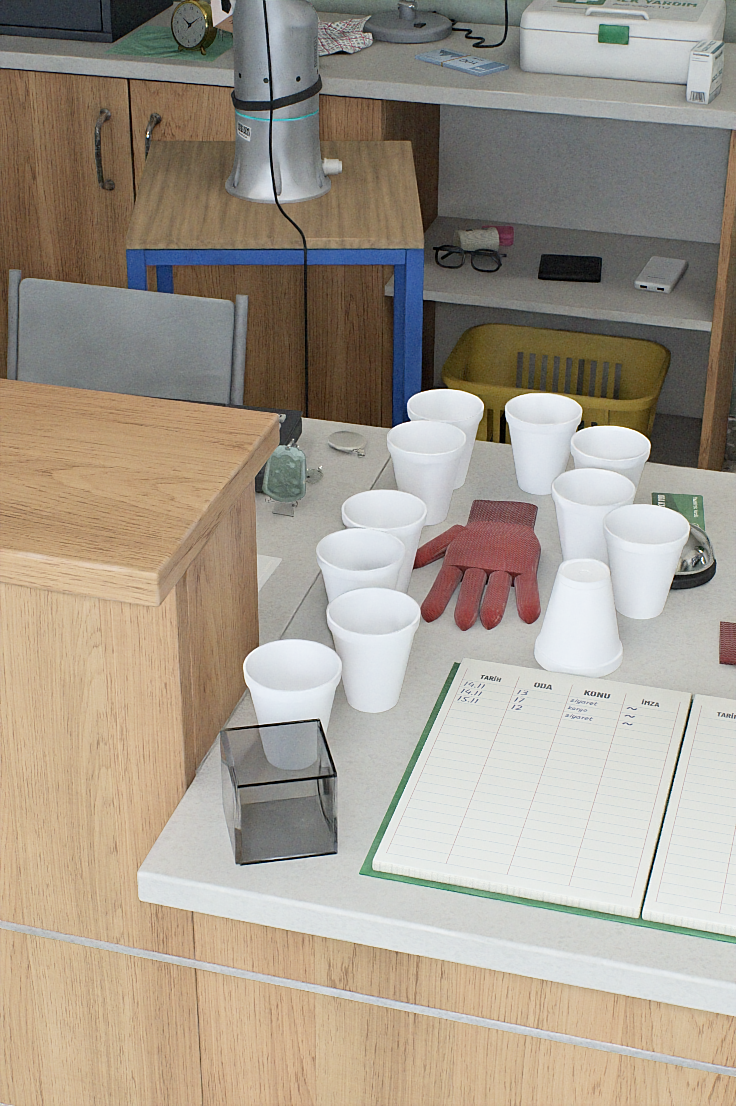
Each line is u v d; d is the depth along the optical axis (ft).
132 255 8.750
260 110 8.984
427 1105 5.356
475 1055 5.212
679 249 11.461
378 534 5.685
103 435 5.044
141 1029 5.532
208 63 10.529
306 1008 5.305
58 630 4.906
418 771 5.051
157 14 11.485
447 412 6.597
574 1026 5.061
